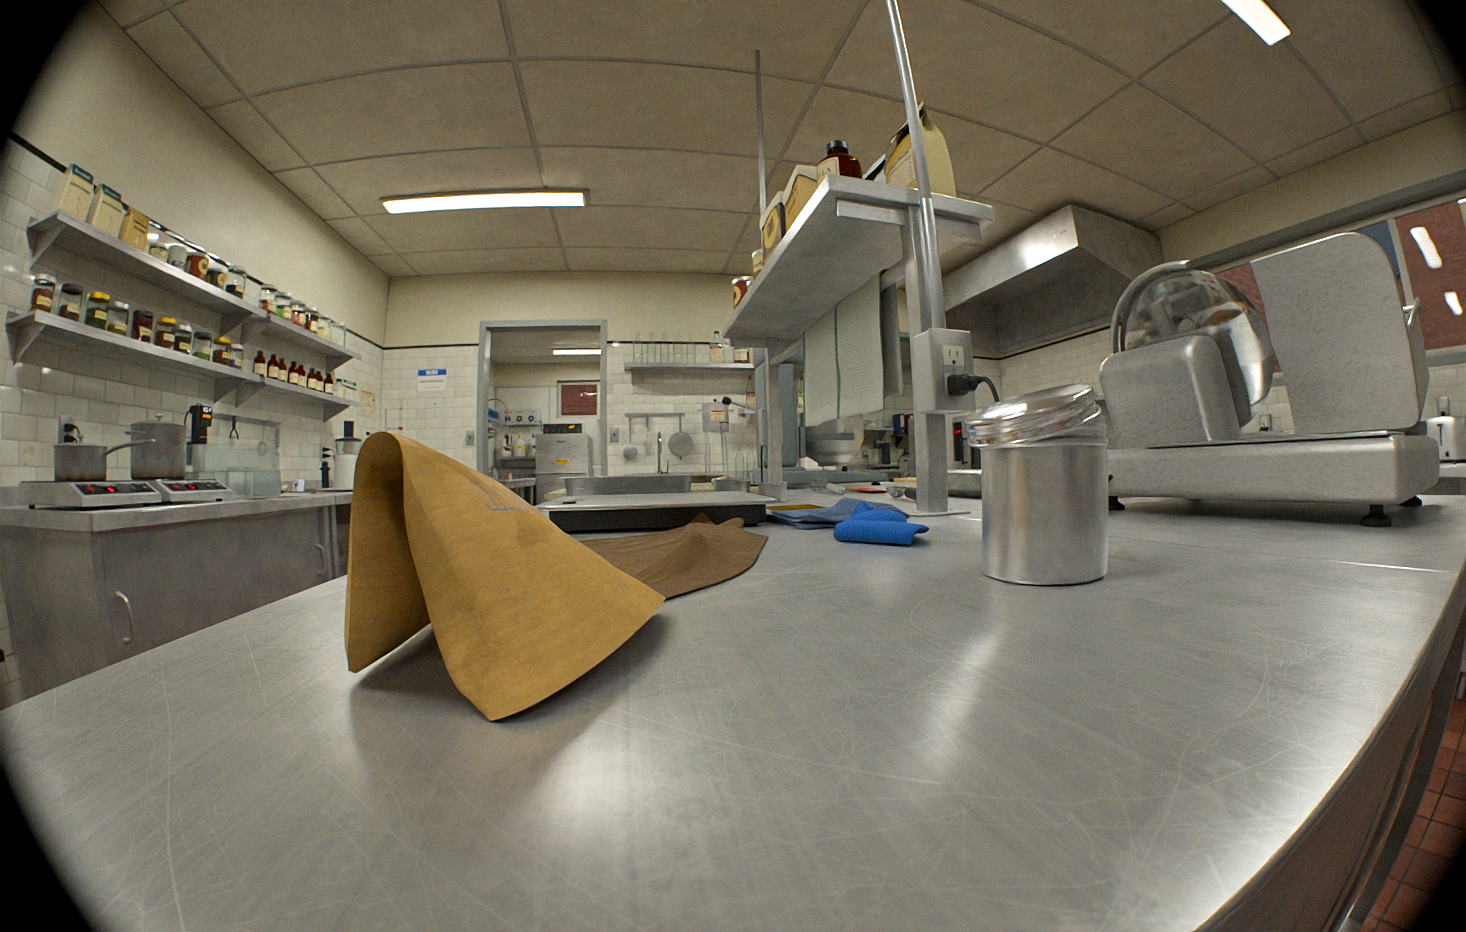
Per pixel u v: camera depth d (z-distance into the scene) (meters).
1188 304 0.531
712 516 0.632
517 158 2.187
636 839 0.086
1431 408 1.182
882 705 0.144
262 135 1.490
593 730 0.131
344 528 2.793
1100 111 1.747
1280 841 0.051
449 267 3.385
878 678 0.165
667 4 1.355
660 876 0.075
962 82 1.725
